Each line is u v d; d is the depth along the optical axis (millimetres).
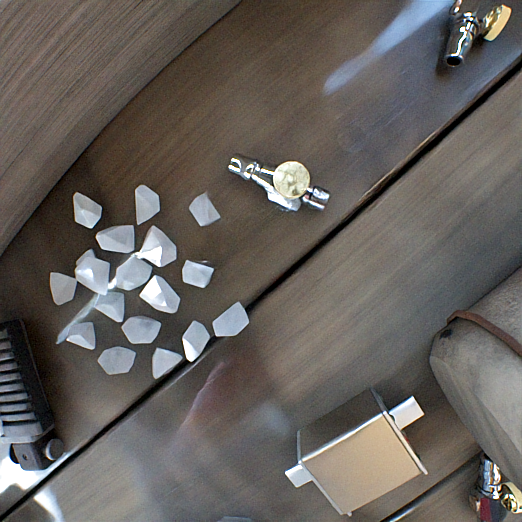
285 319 167
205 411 176
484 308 115
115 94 151
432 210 154
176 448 181
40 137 137
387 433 135
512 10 139
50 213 179
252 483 177
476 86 145
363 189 157
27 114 121
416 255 157
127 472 187
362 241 159
